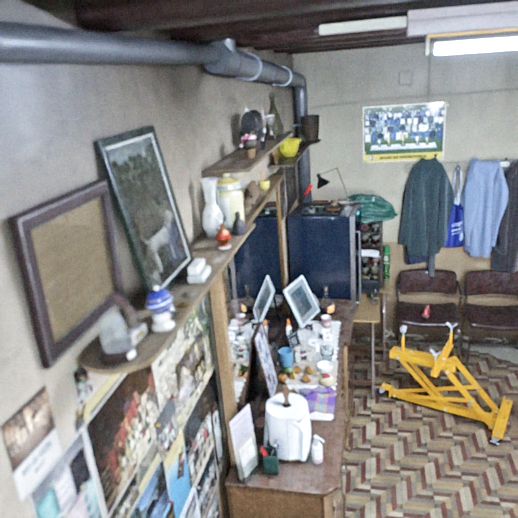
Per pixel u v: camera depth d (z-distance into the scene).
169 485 1.756
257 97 3.093
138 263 1.382
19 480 1.013
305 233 3.981
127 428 1.454
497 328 4.352
